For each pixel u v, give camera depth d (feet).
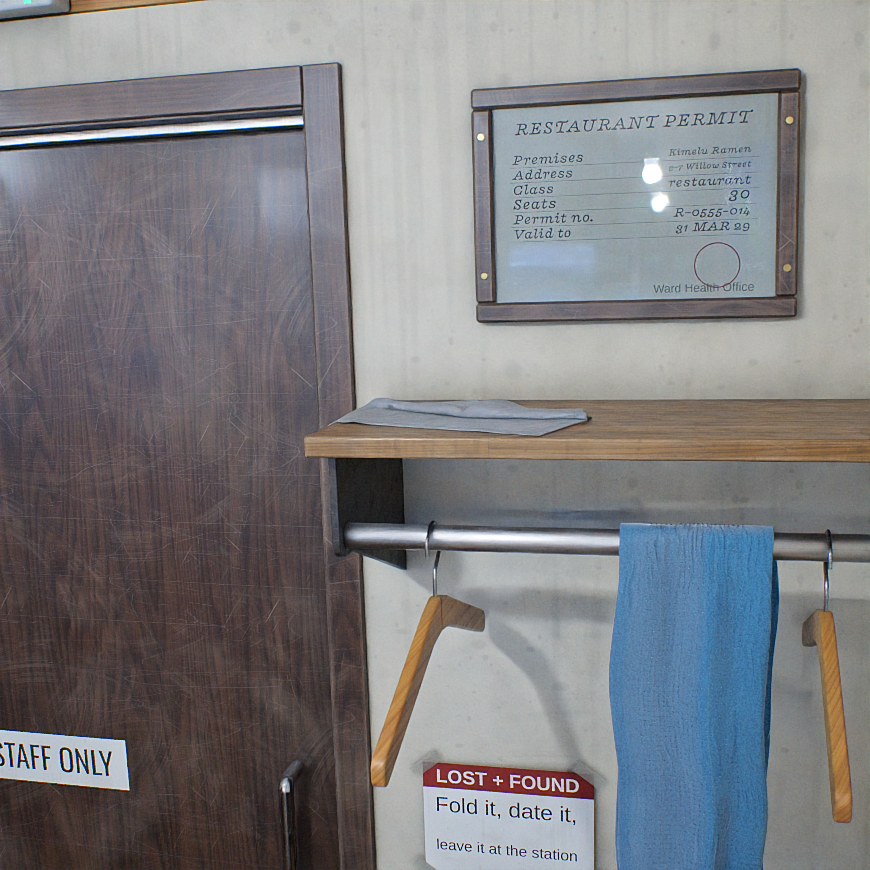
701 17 3.569
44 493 4.669
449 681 4.169
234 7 3.920
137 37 4.023
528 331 3.875
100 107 4.071
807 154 3.566
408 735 4.247
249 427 4.398
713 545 3.059
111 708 4.774
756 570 3.040
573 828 4.136
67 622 4.751
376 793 4.322
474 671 4.139
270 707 4.592
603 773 4.089
